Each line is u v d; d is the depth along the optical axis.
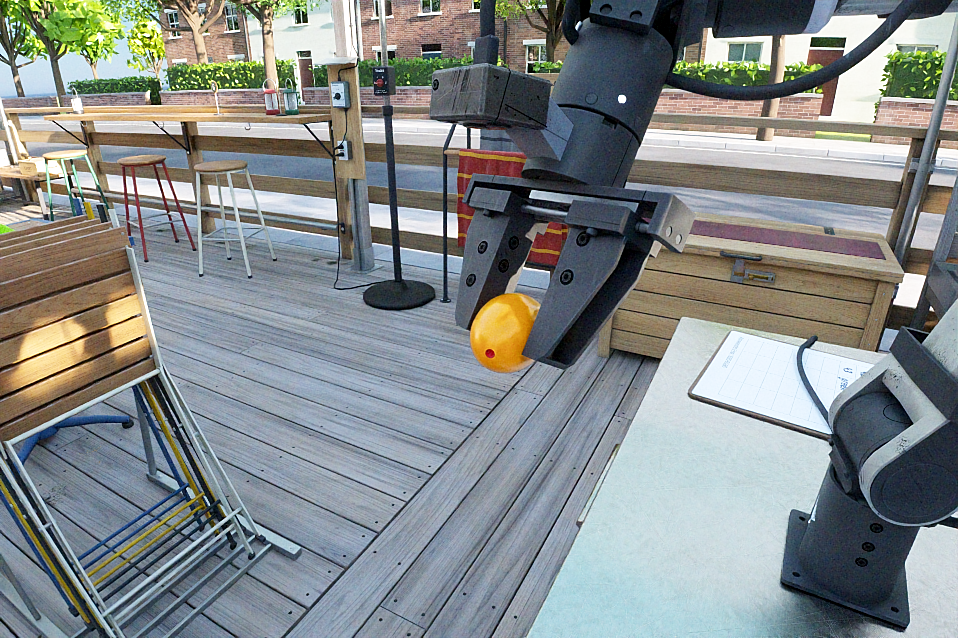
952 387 0.312
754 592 0.410
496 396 2.266
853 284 1.963
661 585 0.420
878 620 0.382
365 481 1.796
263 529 1.566
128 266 1.260
